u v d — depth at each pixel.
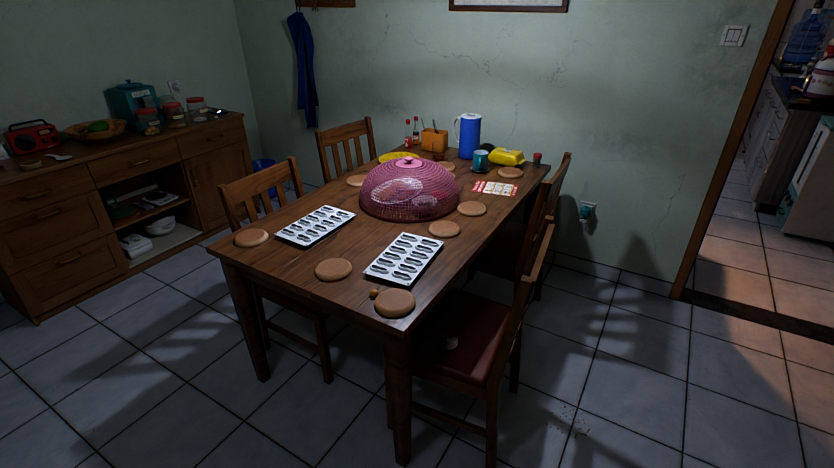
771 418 1.792
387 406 1.701
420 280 1.415
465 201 1.931
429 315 1.693
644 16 1.975
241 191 1.834
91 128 2.434
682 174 2.174
